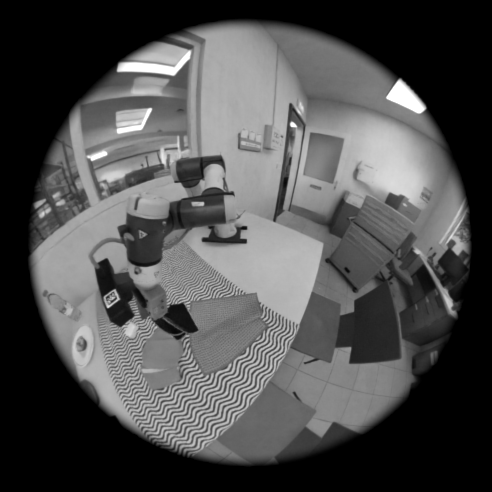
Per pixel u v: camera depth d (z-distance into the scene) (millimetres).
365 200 833
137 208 94
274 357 229
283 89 639
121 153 4123
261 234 688
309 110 1272
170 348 206
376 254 783
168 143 6646
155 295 145
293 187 2417
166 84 762
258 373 194
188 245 578
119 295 84
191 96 300
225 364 209
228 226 582
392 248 632
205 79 242
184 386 139
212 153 610
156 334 229
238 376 186
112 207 291
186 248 560
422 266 649
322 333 461
